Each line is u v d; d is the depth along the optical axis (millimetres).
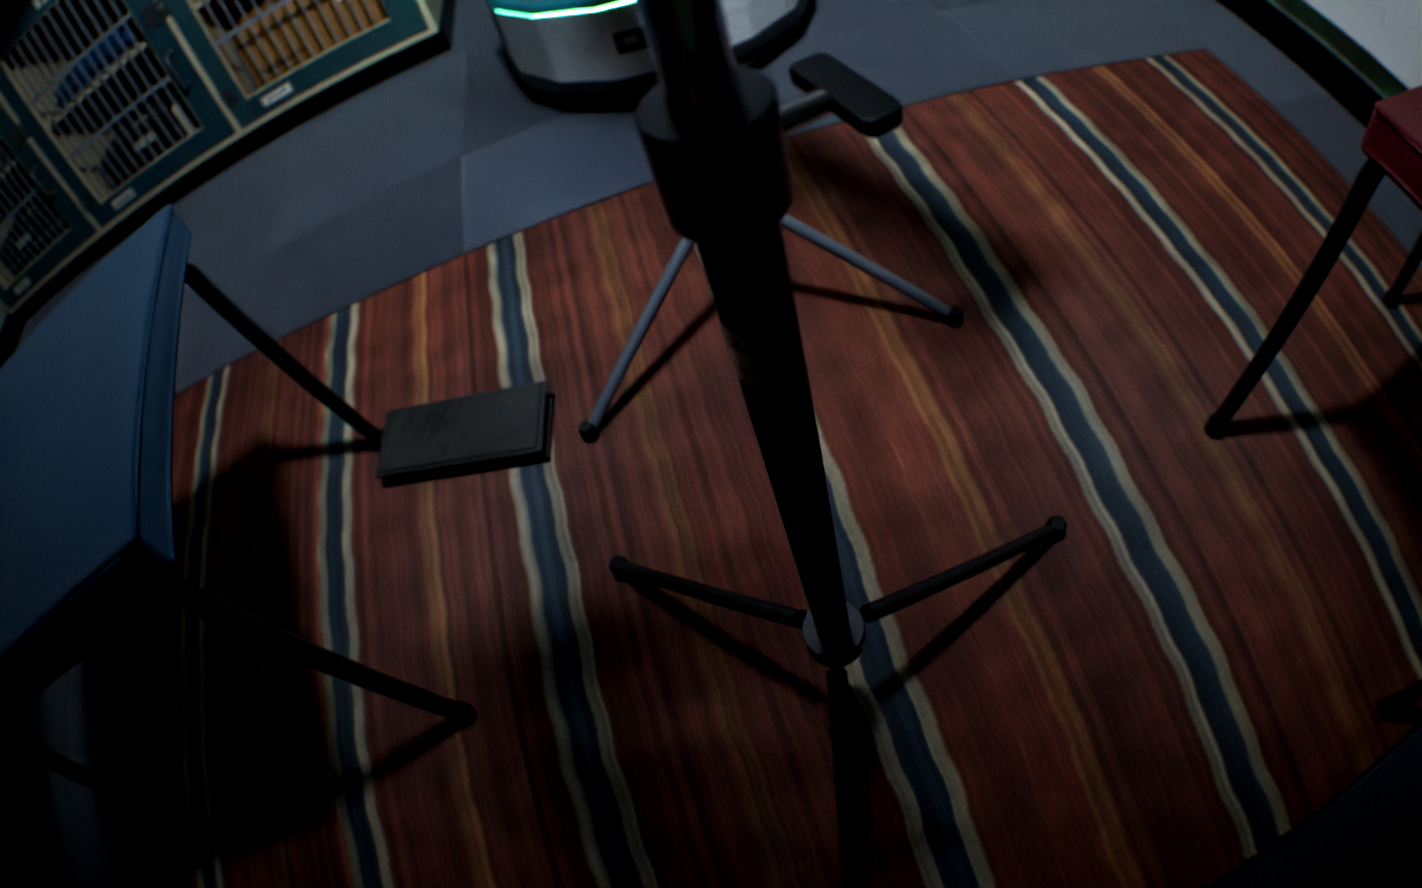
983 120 1132
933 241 1006
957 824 625
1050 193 1024
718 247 204
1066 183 1031
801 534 370
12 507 396
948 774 654
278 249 1317
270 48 1438
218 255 1377
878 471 841
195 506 991
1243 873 523
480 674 783
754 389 264
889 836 631
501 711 757
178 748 765
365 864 668
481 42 1612
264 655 831
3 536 381
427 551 880
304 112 1596
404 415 956
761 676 739
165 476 421
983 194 1041
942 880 597
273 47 1440
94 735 790
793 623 580
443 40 1599
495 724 749
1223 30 1237
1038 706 671
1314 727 578
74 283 1583
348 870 665
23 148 1159
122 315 482
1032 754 647
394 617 837
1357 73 992
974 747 663
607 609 805
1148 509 755
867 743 685
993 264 970
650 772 701
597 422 910
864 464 848
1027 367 878
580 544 852
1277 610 658
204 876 657
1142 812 588
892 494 823
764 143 174
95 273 546
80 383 451
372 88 1618
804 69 200
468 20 1715
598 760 715
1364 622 618
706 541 830
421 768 729
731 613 781
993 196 1036
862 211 1057
